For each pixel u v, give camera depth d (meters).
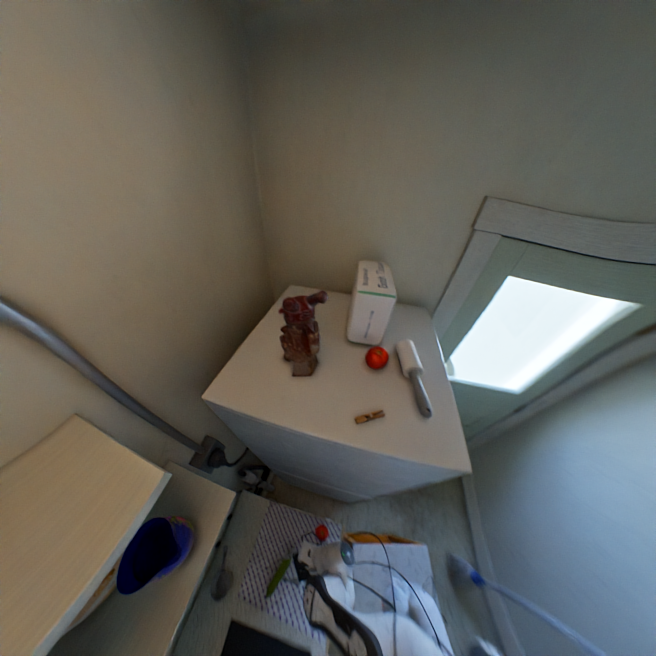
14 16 0.175
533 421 1.083
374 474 0.482
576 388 0.864
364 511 1.411
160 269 0.385
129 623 0.270
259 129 0.535
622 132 0.355
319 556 0.539
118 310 0.315
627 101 0.335
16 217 0.180
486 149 0.437
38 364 0.213
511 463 1.155
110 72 0.221
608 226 0.437
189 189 0.402
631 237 0.438
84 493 0.186
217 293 0.586
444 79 0.371
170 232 0.387
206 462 0.589
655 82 0.323
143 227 0.327
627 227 0.428
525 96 0.354
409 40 0.346
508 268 0.619
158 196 0.338
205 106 0.366
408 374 0.469
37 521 0.169
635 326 0.597
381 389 0.458
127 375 0.350
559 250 0.530
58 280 0.220
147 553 0.299
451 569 1.090
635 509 0.618
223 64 0.369
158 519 0.308
